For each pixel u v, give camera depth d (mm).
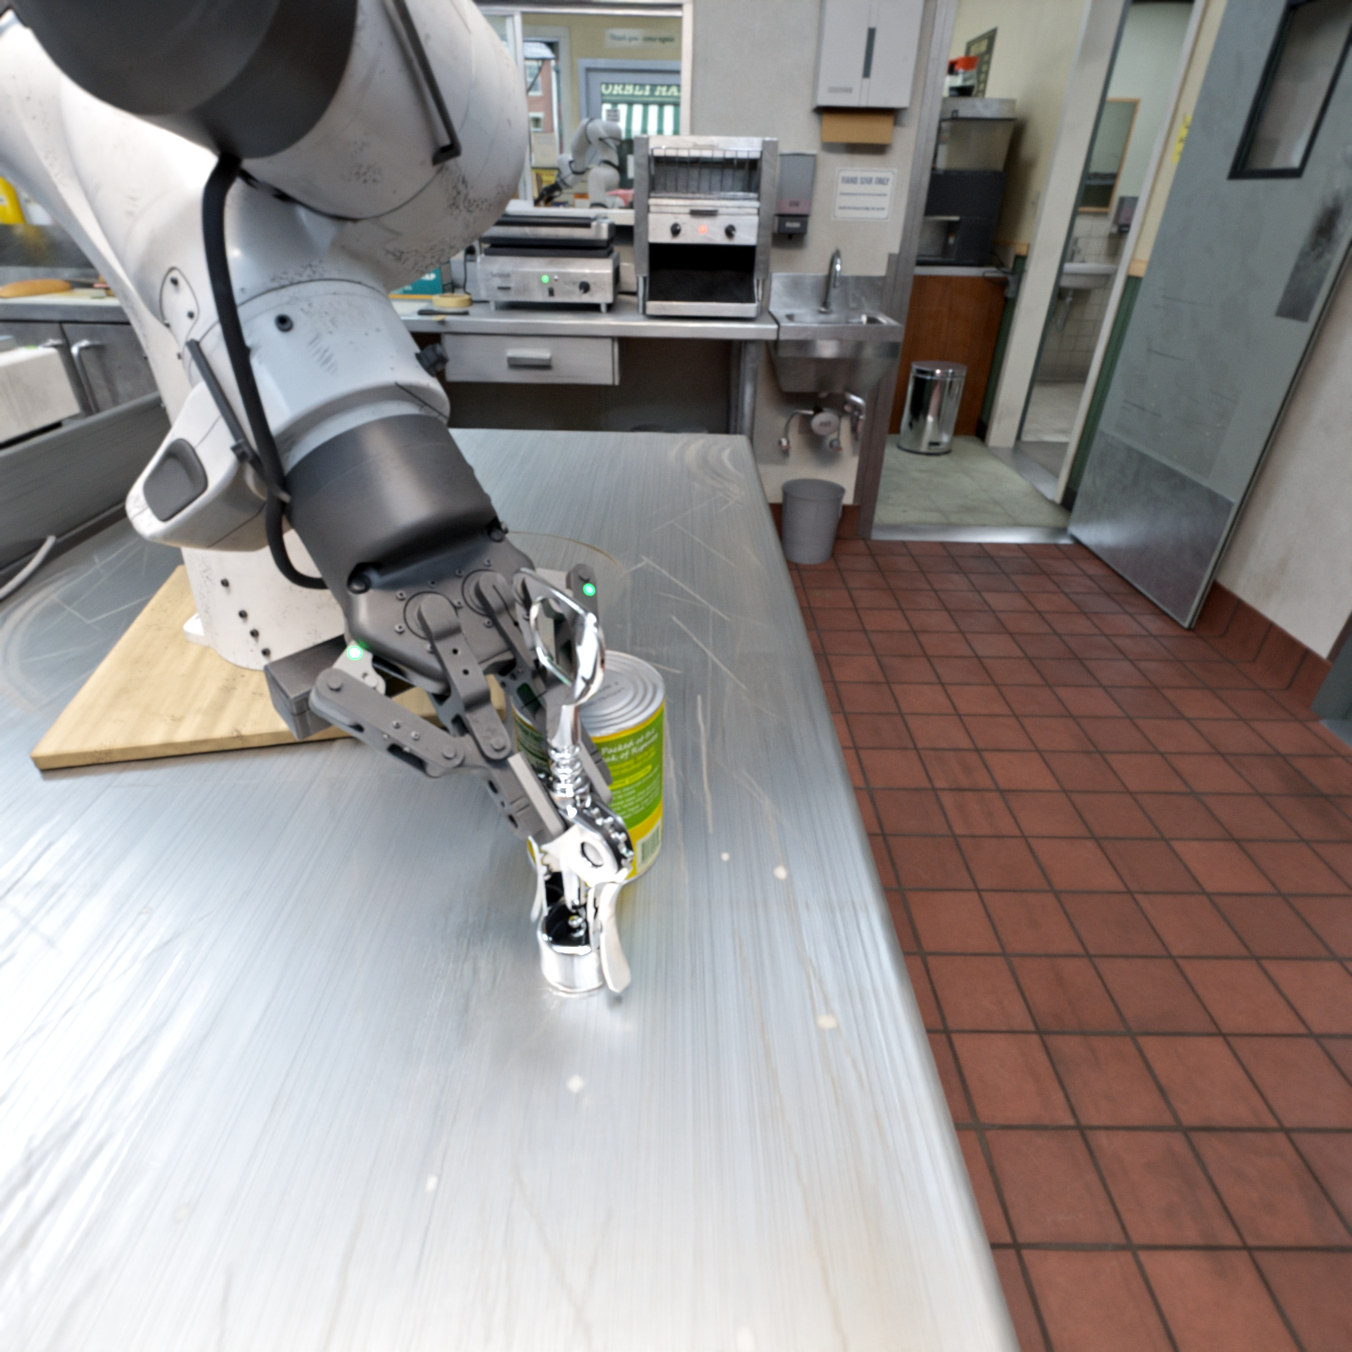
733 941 379
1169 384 2653
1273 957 1467
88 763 481
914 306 4285
